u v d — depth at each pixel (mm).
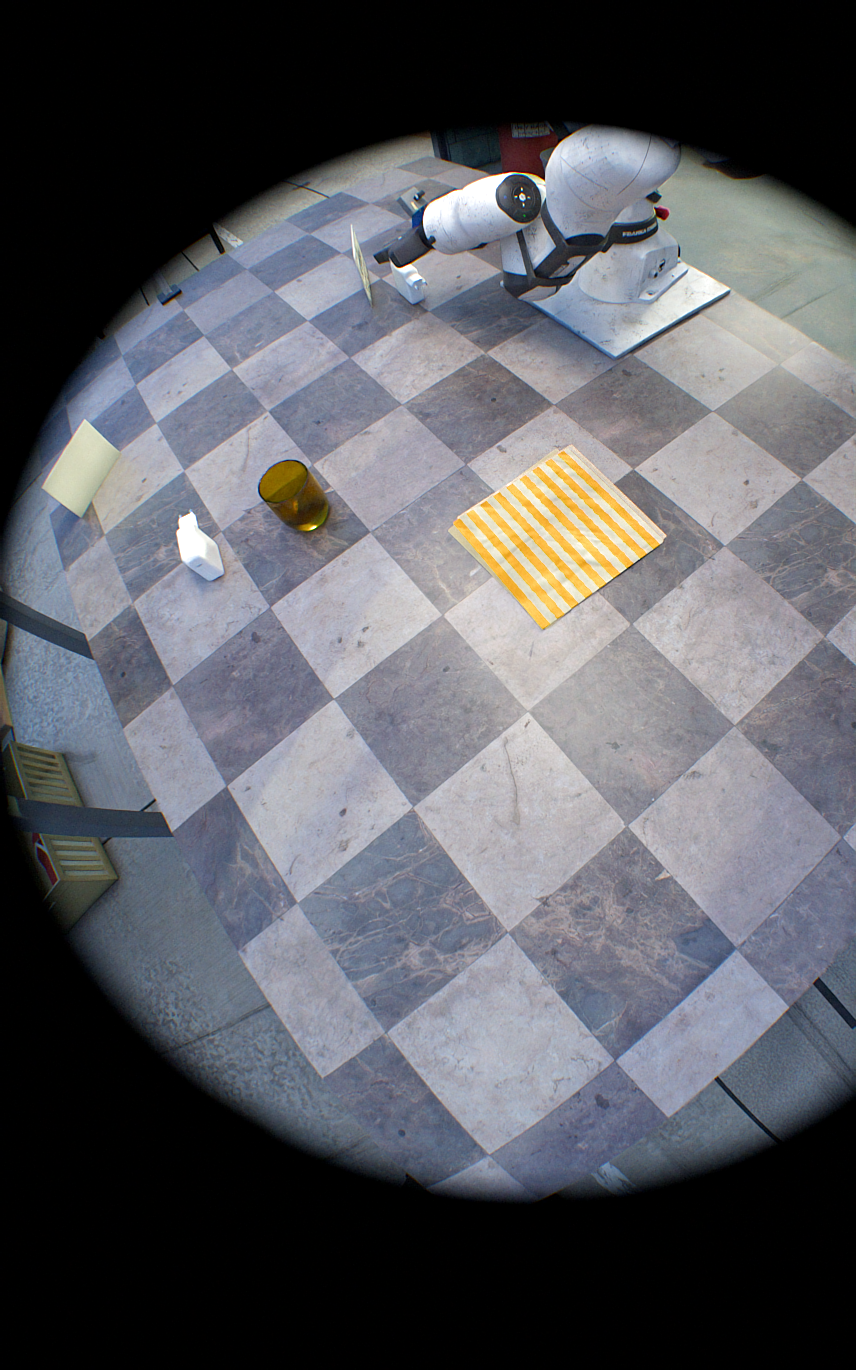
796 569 633
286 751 596
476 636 630
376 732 597
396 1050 481
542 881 531
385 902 533
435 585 657
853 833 524
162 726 616
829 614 610
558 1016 485
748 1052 1053
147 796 1345
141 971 1179
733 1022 471
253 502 726
